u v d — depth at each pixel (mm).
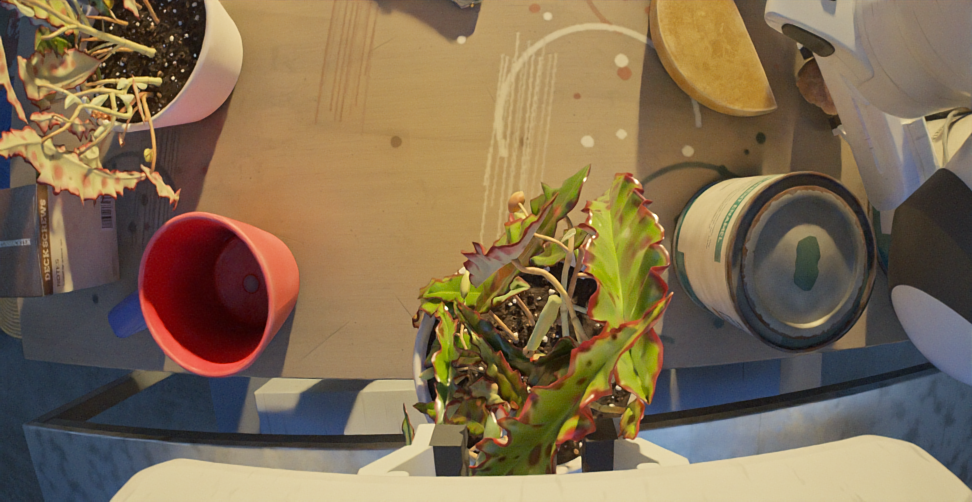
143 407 1223
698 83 411
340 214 449
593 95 441
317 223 449
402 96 442
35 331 460
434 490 125
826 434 486
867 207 443
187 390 1218
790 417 485
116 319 405
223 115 445
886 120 311
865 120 342
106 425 530
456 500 121
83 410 600
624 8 436
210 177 448
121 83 305
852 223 322
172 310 386
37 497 1253
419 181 446
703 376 877
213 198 449
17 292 345
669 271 449
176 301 394
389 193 447
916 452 108
